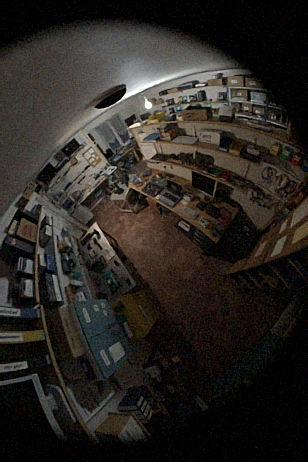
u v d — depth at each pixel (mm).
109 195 3880
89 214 3427
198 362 633
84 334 449
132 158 4036
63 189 3032
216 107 843
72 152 2363
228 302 897
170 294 1551
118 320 889
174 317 1314
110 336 540
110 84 237
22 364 177
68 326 473
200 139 665
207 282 1266
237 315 698
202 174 912
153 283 1820
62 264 1318
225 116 305
